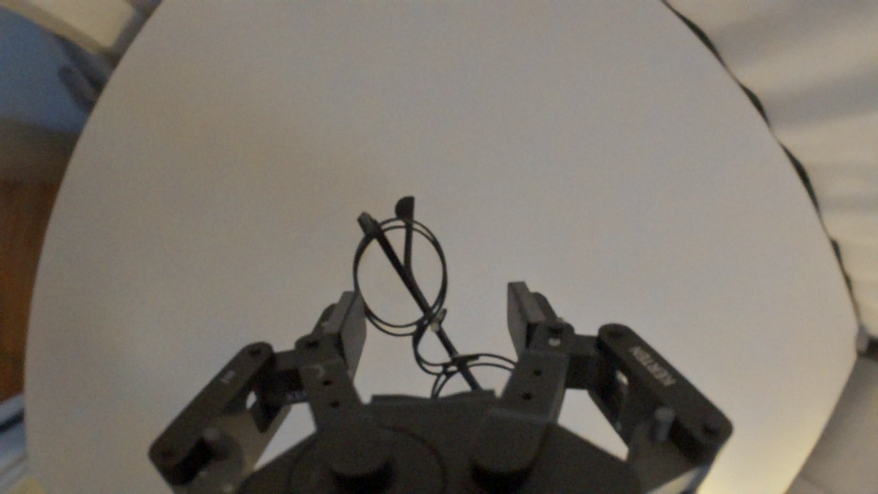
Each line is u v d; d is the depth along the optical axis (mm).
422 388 326
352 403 78
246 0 282
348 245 311
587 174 329
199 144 289
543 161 323
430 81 308
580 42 319
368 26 298
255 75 291
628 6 322
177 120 284
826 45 184
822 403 432
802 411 418
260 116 295
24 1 120
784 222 368
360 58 300
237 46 286
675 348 355
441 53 307
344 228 310
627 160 332
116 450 294
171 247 293
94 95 351
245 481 59
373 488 57
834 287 403
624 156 332
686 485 60
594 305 338
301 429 318
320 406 76
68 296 277
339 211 308
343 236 310
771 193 361
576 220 330
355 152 306
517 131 319
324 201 306
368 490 57
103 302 285
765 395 390
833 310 408
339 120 303
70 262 276
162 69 277
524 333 123
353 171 307
